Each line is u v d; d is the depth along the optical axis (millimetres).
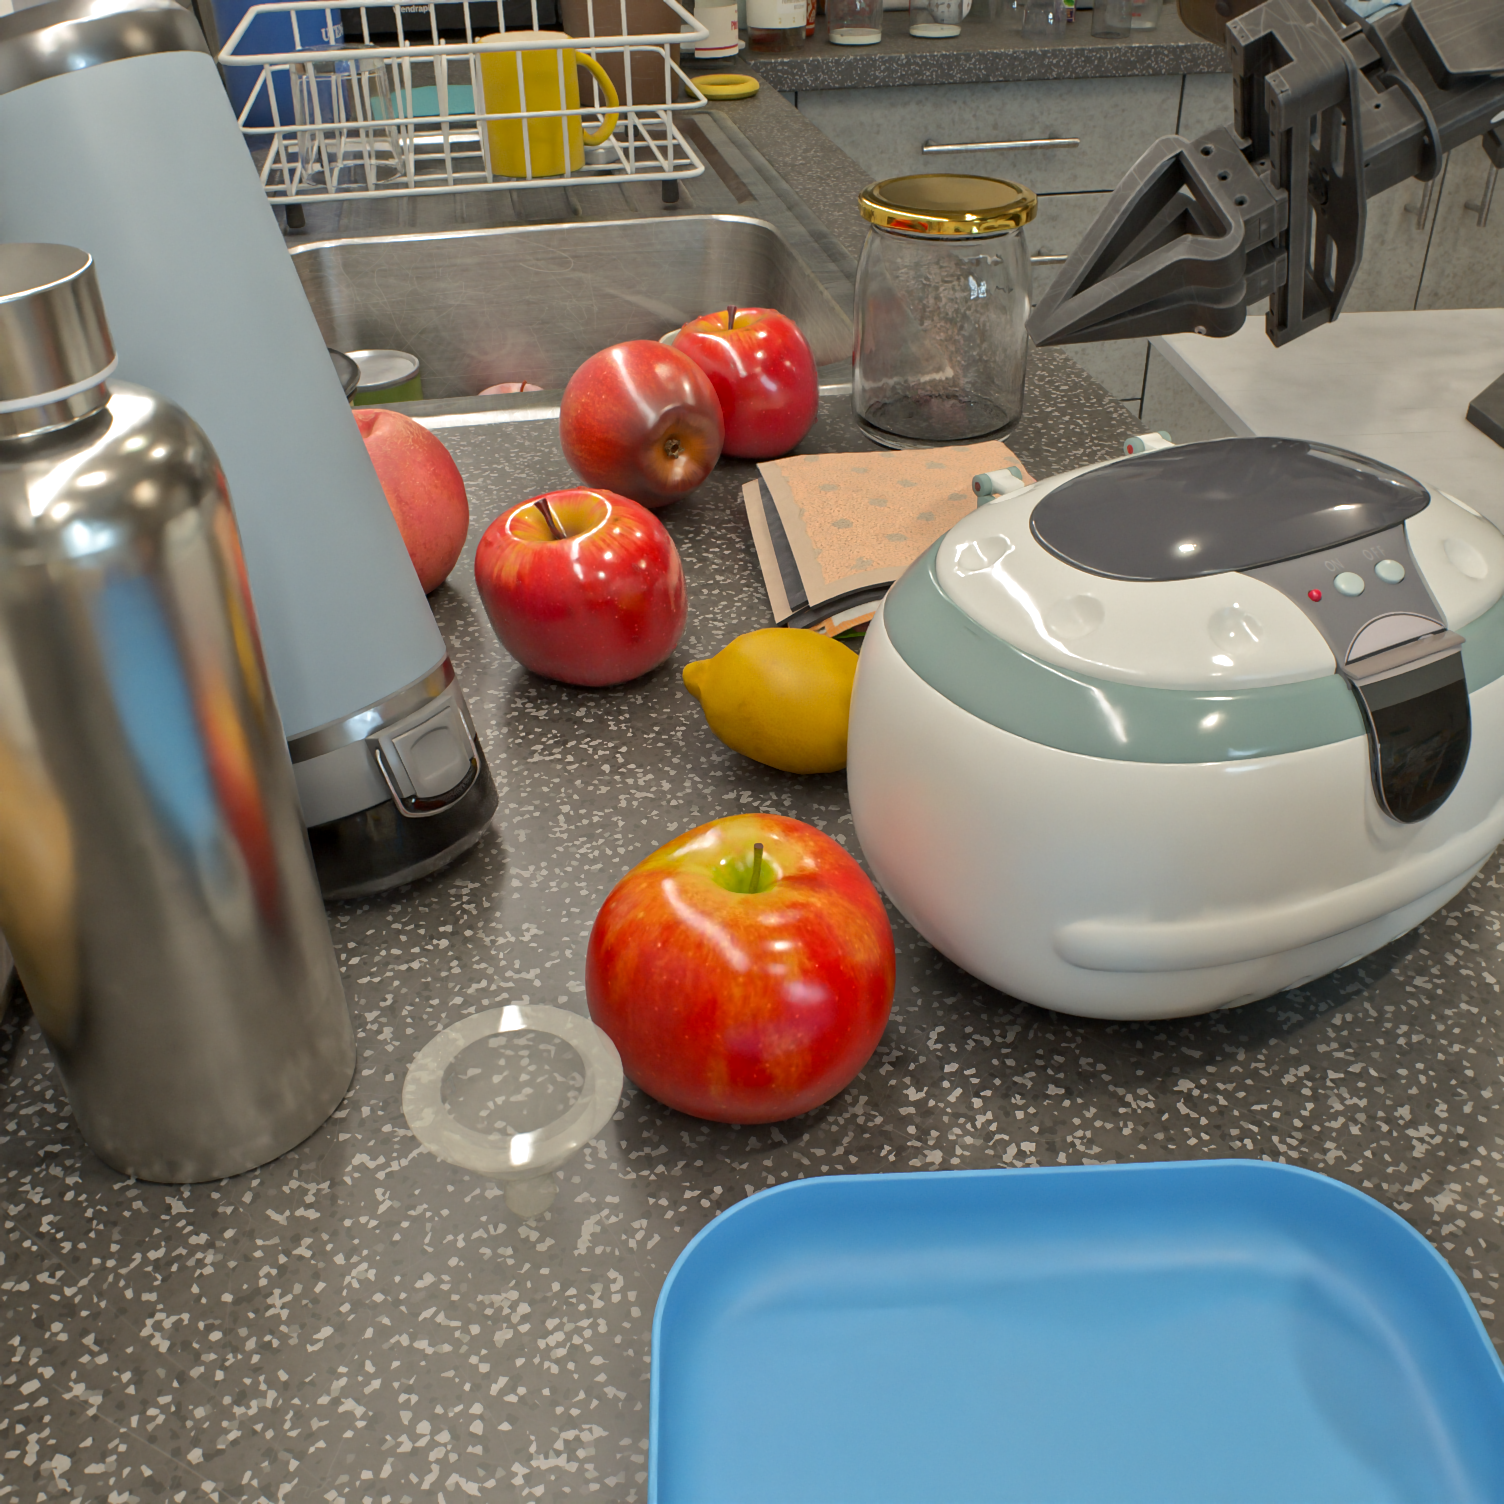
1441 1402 312
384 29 1839
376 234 1097
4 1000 399
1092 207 1928
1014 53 1767
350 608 427
